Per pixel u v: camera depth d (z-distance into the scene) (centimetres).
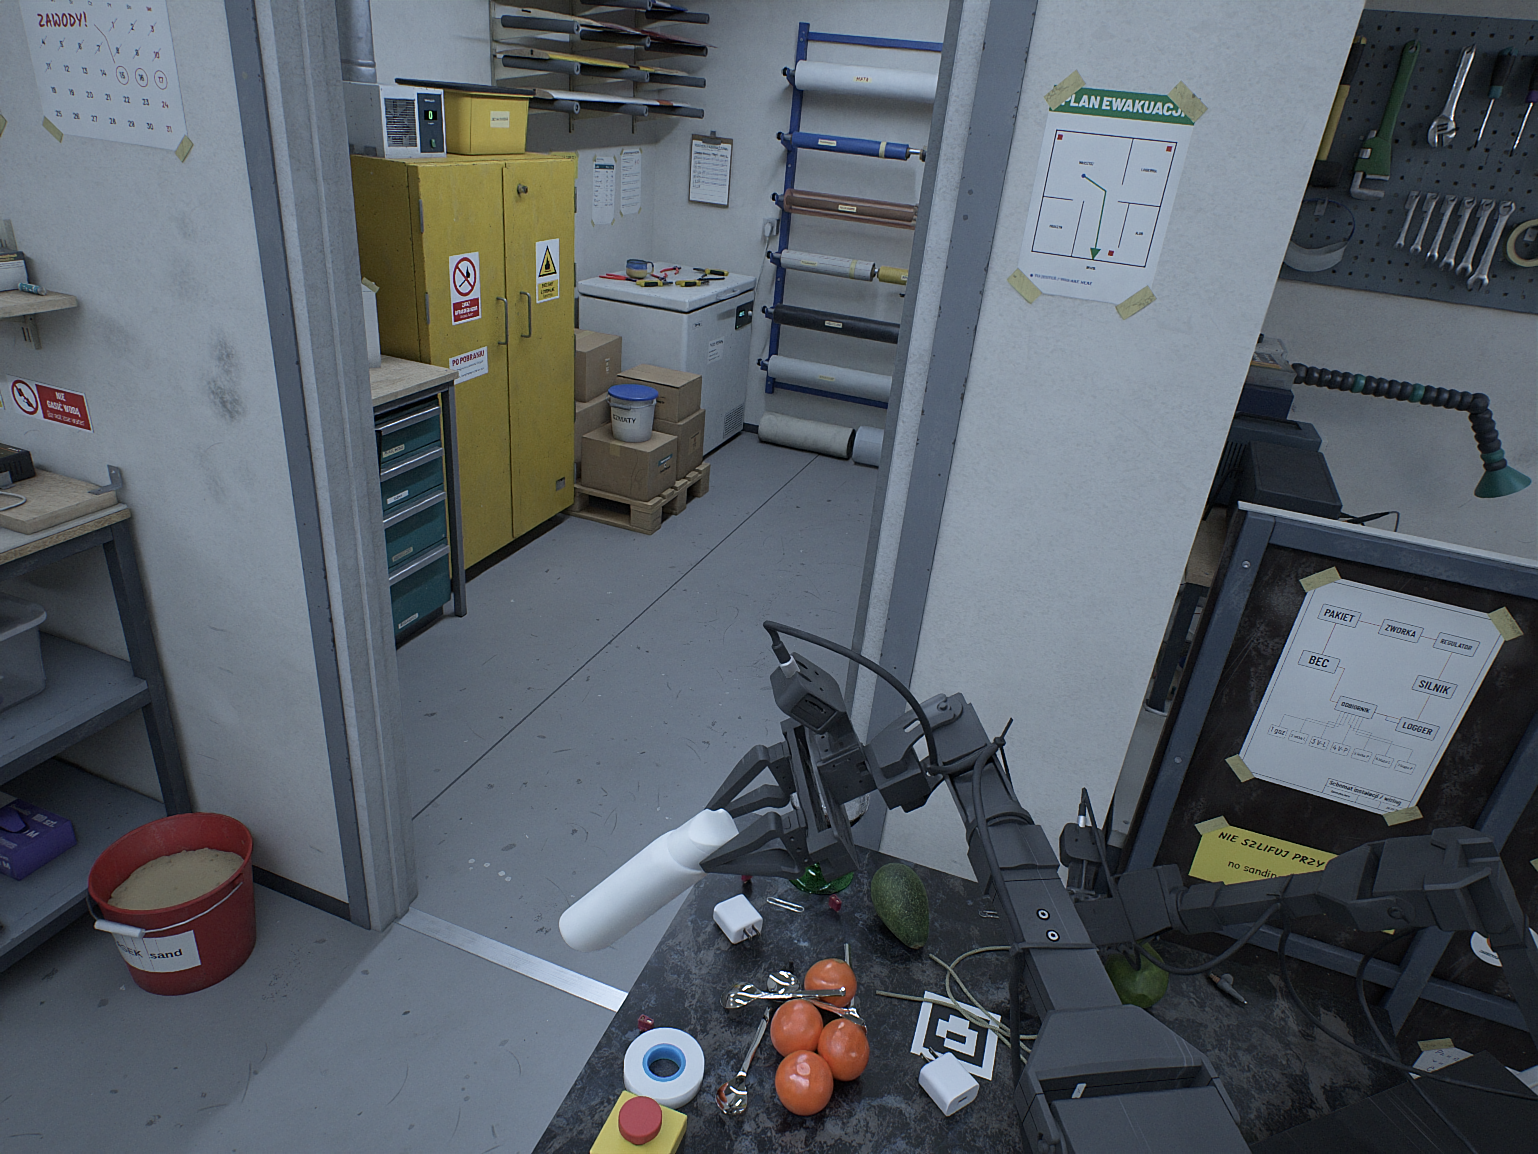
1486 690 114.3
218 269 153.3
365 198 287.6
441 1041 187.8
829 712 68.0
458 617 332.0
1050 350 113.7
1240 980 120.4
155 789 219.1
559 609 343.5
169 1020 186.5
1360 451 260.1
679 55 451.4
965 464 122.7
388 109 283.0
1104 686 127.9
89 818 209.9
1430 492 258.1
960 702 71.5
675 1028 106.7
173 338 162.5
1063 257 109.2
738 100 474.8
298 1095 175.5
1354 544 111.6
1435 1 219.1
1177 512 115.8
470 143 315.5
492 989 199.5
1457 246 234.3
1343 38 93.0
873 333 475.8
